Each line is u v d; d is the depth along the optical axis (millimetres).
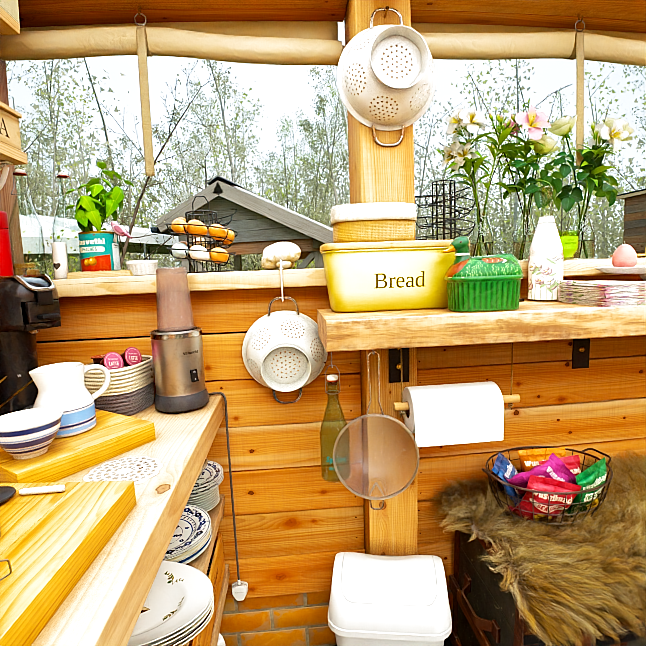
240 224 4994
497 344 1309
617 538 953
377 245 997
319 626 1424
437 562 1125
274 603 1396
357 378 1286
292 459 1303
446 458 1343
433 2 1175
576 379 1347
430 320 914
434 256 1019
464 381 1316
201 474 1221
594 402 1367
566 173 1261
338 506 1333
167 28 1154
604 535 989
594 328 948
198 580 826
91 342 1210
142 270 1166
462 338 928
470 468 1355
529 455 1214
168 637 698
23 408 998
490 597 1097
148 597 808
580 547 976
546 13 1232
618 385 1362
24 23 1168
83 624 417
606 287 946
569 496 1032
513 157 1347
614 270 1058
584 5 1189
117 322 1209
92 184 1216
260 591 1349
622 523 994
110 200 1190
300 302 1244
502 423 1047
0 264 1088
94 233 1138
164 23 1218
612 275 1313
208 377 1250
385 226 1006
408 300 1038
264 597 1390
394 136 1126
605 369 1351
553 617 874
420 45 987
